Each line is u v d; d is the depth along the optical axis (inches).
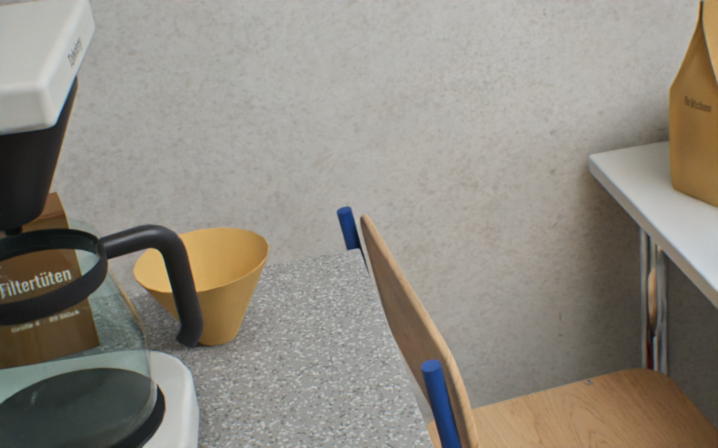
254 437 32.46
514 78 62.02
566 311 69.04
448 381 43.77
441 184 64.05
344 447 31.52
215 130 60.54
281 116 60.80
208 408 34.06
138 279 35.99
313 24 58.94
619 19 61.55
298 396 34.03
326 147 61.97
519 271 67.30
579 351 70.45
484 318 68.31
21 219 27.73
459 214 65.04
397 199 64.00
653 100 63.93
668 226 54.97
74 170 60.24
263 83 59.86
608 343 70.54
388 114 61.73
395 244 65.20
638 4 61.36
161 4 57.27
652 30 62.13
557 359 70.44
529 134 63.60
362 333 36.80
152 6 57.24
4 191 26.76
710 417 74.31
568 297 68.63
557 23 61.07
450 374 42.85
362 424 32.37
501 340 69.18
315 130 61.45
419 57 60.63
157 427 30.66
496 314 68.33
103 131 59.59
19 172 26.57
